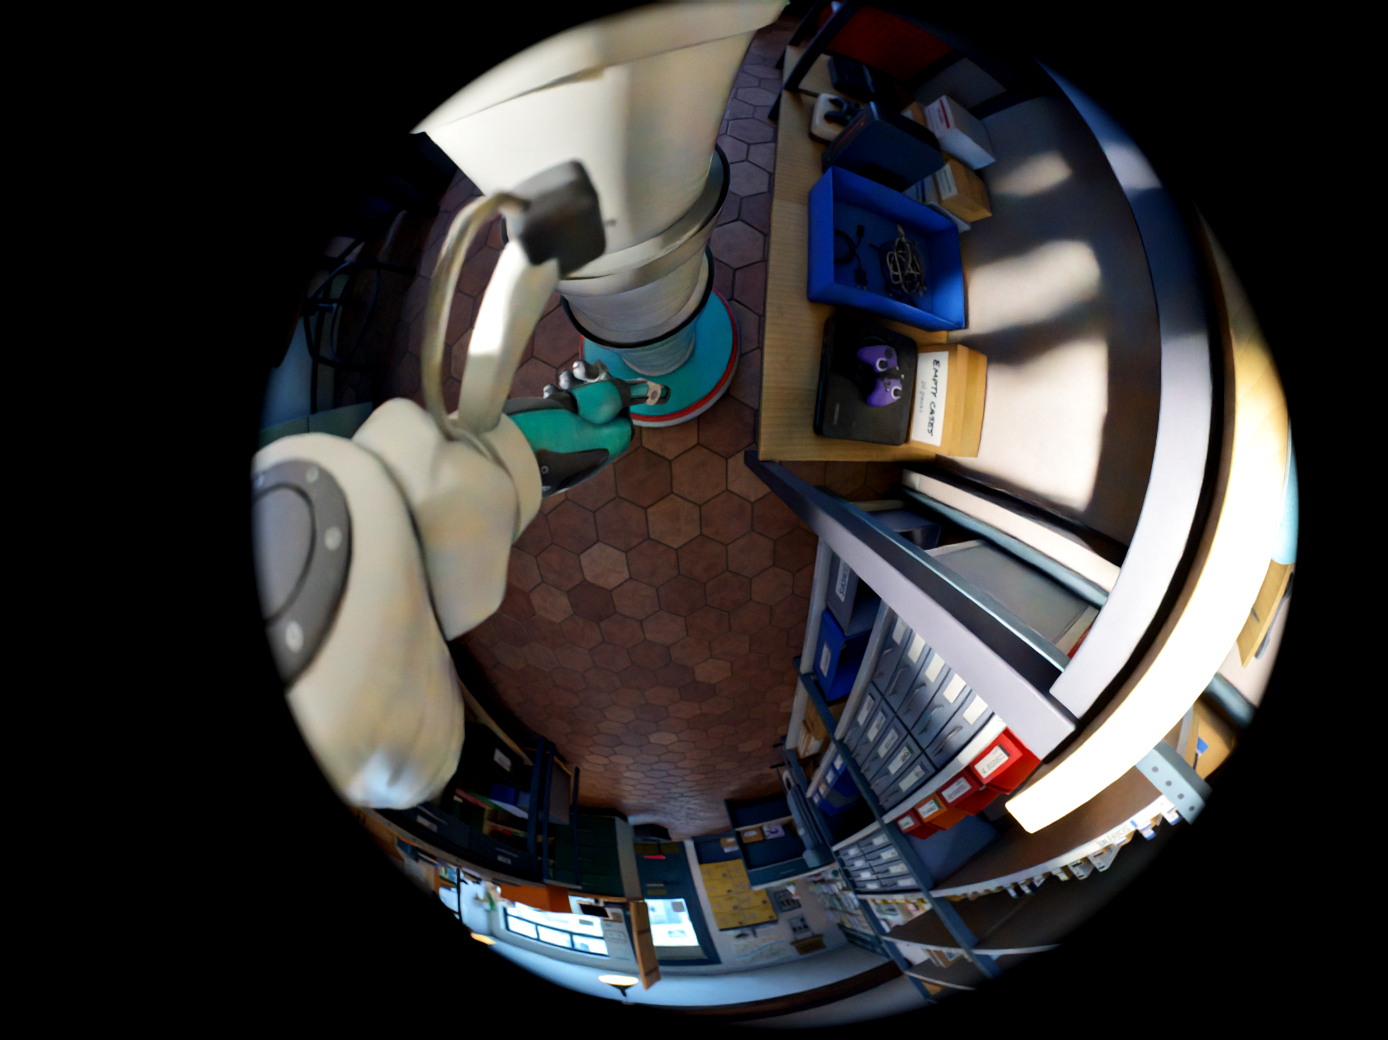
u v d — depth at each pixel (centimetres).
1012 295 49.2
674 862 195.0
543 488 8.0
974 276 58.2
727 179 10.4
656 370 52.2
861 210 51.3
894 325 66.5
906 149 28.0
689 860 202.7
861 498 102.7
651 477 79.0
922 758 47.1
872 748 66.2
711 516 88.4
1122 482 33.0
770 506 93.1
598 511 77.1
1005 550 61.3
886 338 61.4
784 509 95.0
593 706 100.9
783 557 101.3
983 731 32.7
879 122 21.4
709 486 85.1
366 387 28.3
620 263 10.5
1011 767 32.0
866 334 59.7
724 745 137.1
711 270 26.1
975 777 33.6
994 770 30.0
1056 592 43.5
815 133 35.4
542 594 78.8
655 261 11.2
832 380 62.0
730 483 86.7
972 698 38.5
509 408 6.4
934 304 65.3
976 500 75.1
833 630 93.0
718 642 106.4
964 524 74.6
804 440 70.8
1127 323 22.6
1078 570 44.1
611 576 84.8
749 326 72.3
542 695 91.2
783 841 163.4
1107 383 32.6
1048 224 28.5
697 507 86.1
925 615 22.3
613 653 94.5
